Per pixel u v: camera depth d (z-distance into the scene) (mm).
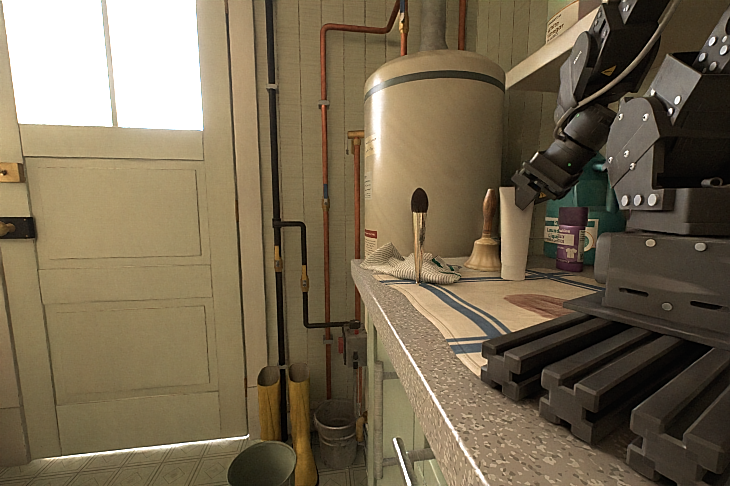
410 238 916
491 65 878
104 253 1233
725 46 223
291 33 1258
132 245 1245
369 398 774
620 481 144
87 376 1276
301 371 1347
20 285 1195
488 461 156
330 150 1335
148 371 1312
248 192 1285
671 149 261
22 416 1251
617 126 311
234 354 1355
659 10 334
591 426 163
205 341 1334
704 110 239
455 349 276
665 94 259
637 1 328
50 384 1253
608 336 271
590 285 503
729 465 137
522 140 1083
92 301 1242
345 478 1205
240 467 991
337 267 1400
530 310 382
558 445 166
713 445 125
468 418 187
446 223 891
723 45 227
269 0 1175
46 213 1185
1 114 1122
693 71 233
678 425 144
